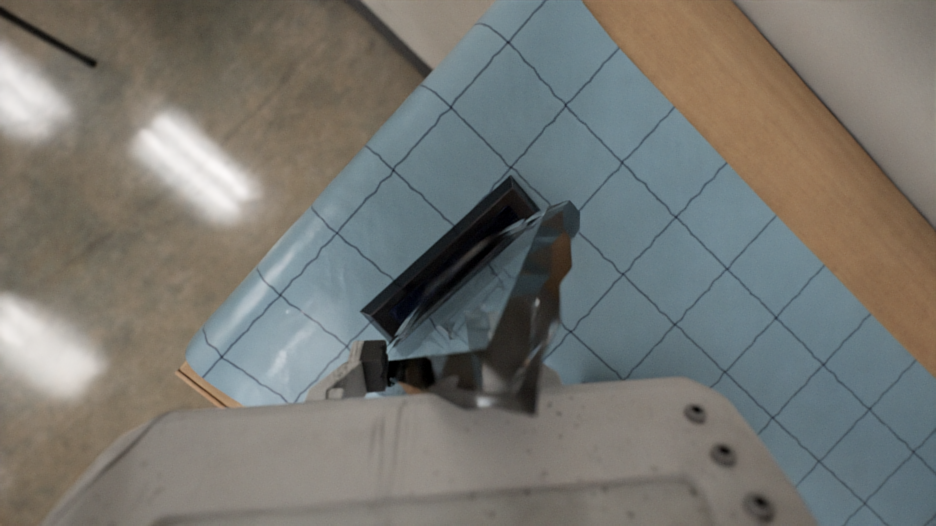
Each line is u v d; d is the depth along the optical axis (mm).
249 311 301
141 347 1175
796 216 334
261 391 310
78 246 1136
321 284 304
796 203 333
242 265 1175
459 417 130
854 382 352
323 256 301
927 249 346
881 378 353
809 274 339
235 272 1176
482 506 106
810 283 340
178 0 1097
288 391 314
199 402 1203
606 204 320
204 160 1140
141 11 1092
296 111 1147
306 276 302
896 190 339
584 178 316
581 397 137
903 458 363
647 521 102
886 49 266
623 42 310
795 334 343
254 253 1175
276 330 304
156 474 114
